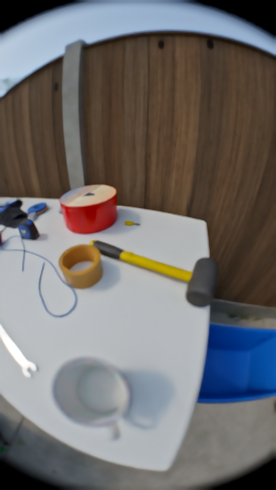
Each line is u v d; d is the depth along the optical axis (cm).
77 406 11.5
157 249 40.9
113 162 59.0
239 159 41.8
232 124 34.5
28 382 14.3
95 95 39.9
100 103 42.3
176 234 46.4
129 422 11.8
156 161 53.8
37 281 31.4
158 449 7.6
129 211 57.2
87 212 40.9
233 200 52.5
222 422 36.4
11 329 21.2
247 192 48.0
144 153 52.9
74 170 63.0
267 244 56.9
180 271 30.6
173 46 18.5
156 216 54.6
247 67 15.2
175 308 27.8
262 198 46.4
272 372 40.0
